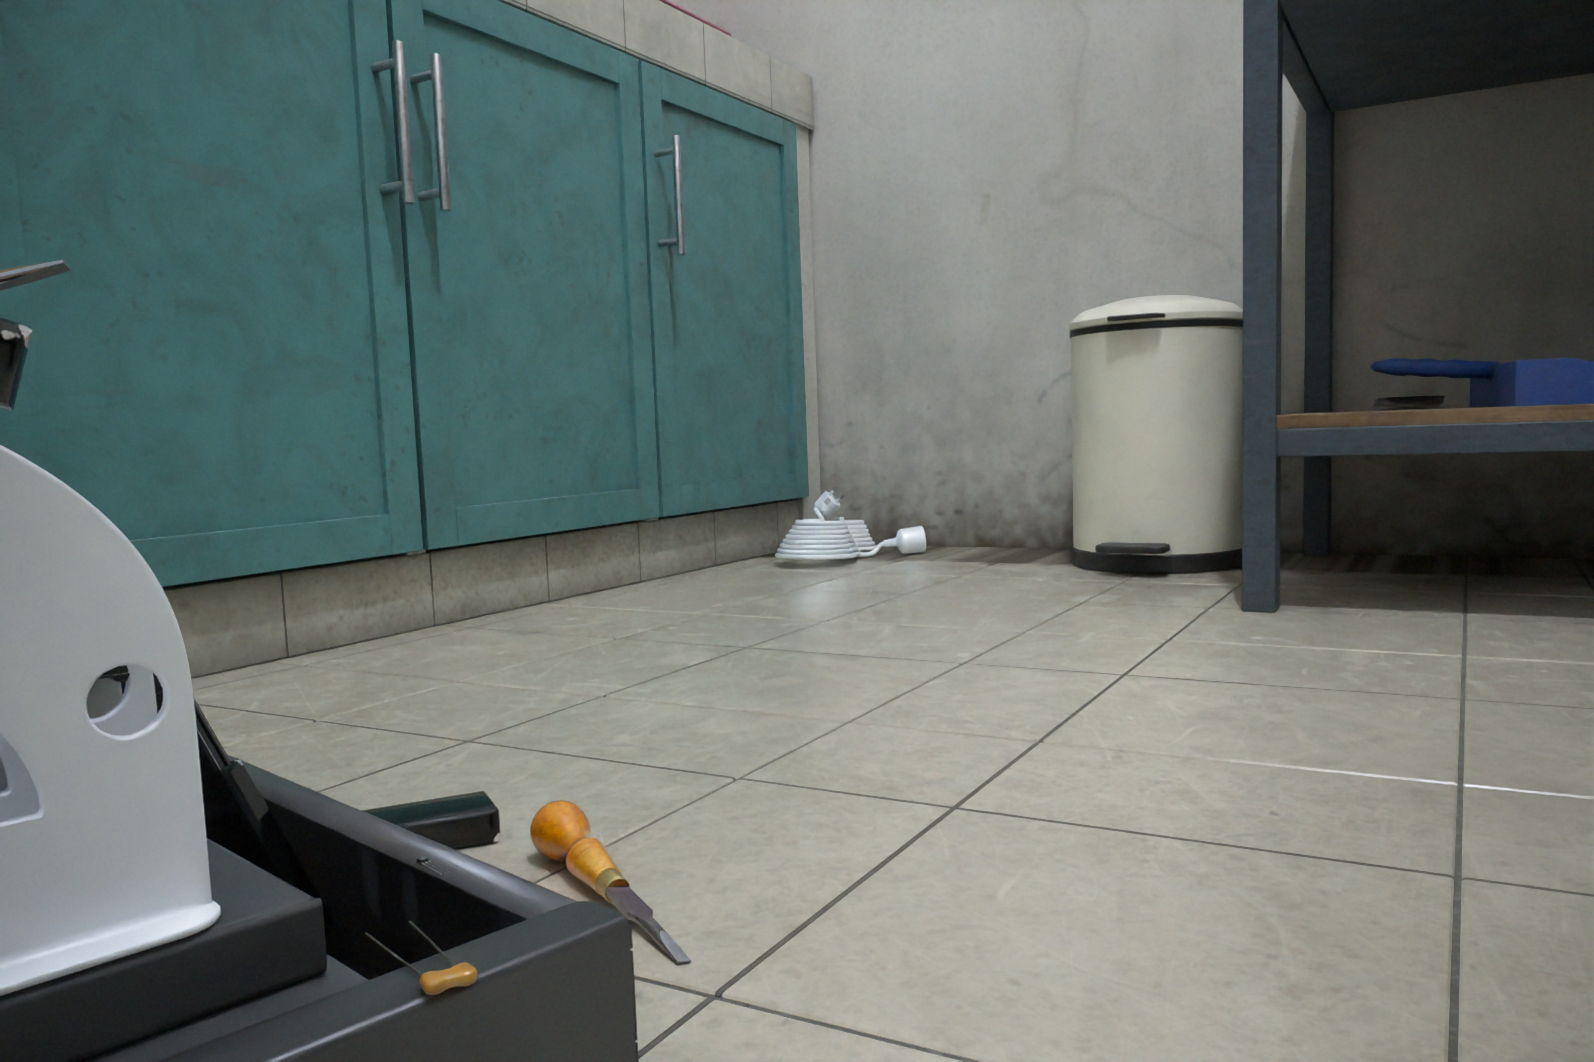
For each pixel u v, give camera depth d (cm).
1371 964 48.8
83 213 106.7
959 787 74.4
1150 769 76.8
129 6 110.0
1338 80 159.2
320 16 128.2
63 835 30.0
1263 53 128.8
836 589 167.0
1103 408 173.1
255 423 122.2
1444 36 141.8
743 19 229.6
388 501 136.5
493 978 33.4
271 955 32.7
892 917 55.2
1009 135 206.2
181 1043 30.3
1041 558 195.2
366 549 133.9
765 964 50.8
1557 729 82.8
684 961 51.0
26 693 29.3
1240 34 186.3
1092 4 197.0
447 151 137.4
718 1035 45.0
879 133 218.2
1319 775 74.3
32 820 29.5
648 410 179.2
